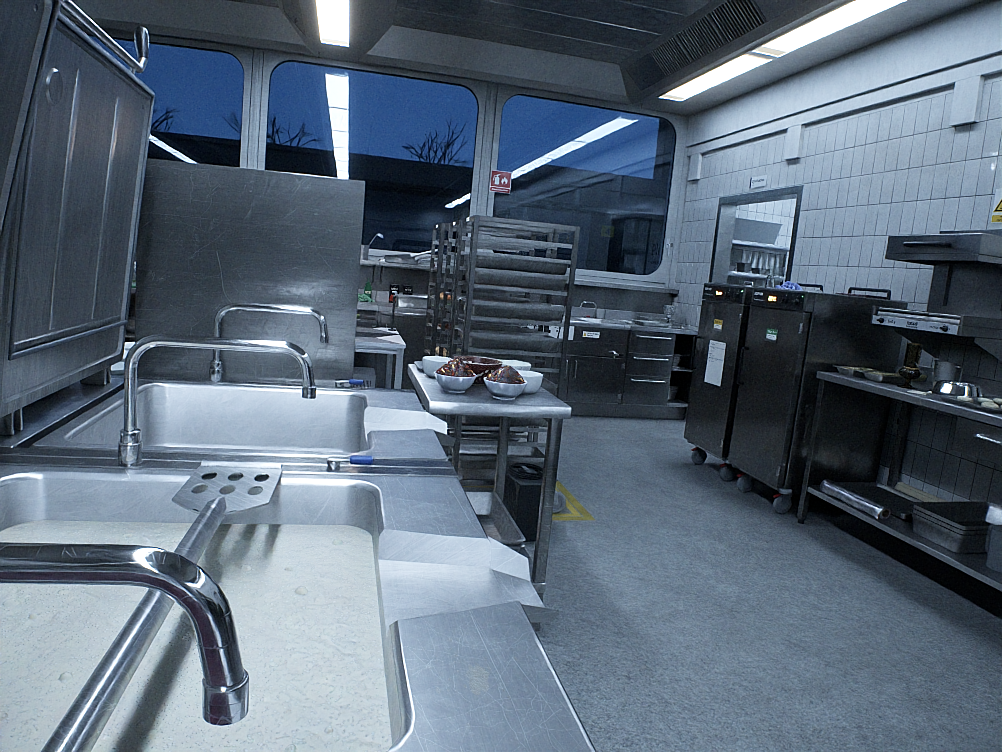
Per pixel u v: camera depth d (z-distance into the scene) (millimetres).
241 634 808
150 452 1212
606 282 6806
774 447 3931
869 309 3830
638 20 5044
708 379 4689
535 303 3822
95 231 1499
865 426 3963
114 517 1086
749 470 4161
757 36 4439
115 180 1574
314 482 1157
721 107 6104
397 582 894
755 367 4161
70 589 863
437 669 643
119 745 600
